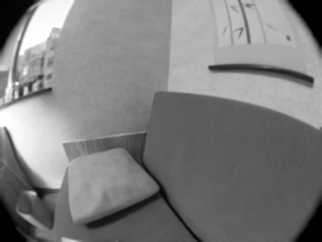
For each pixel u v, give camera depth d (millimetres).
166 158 452
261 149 144
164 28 569
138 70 614
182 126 376
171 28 588
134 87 642
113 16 372
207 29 346
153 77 681
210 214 218
